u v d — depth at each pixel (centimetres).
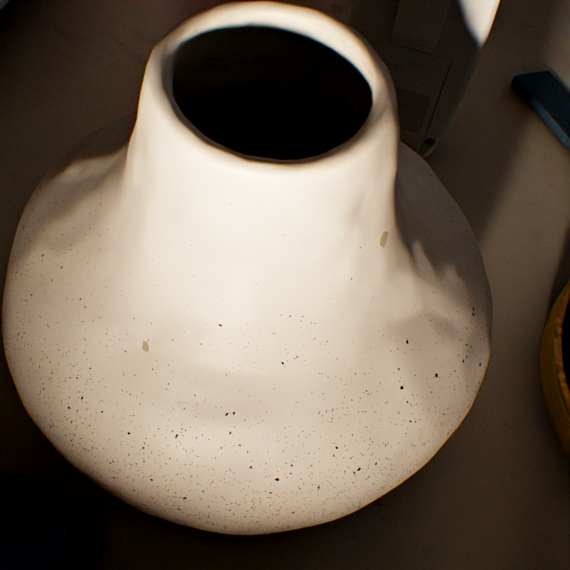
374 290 20.7
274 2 20.2
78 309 21.1
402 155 25.8
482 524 28.1
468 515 28.2
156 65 18.5
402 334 21.4
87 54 39.6
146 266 20.0
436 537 27.7
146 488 21.3
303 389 20.2
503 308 33.2
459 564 27.3
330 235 18.6
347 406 20.6
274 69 22.3
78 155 24.4
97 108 37.6
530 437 30.1
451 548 27.5
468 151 37.9
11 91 37.8
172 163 17.9
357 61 19.4
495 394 30.9
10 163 35.4
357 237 19.3
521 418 30.5
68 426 21.5
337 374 20.4
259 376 20.1
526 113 39.6
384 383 21.0
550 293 33.8
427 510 28.2
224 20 19.9
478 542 27.7
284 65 22.1
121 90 38.4
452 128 38.7
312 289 19.7
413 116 35.1
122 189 20.8
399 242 21.1
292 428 20.2
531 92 39.7
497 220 35.7
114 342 20.6
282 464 20.5
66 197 23.3
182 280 19.6
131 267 20.4
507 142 38.4
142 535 27.0
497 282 33.9
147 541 26.9
